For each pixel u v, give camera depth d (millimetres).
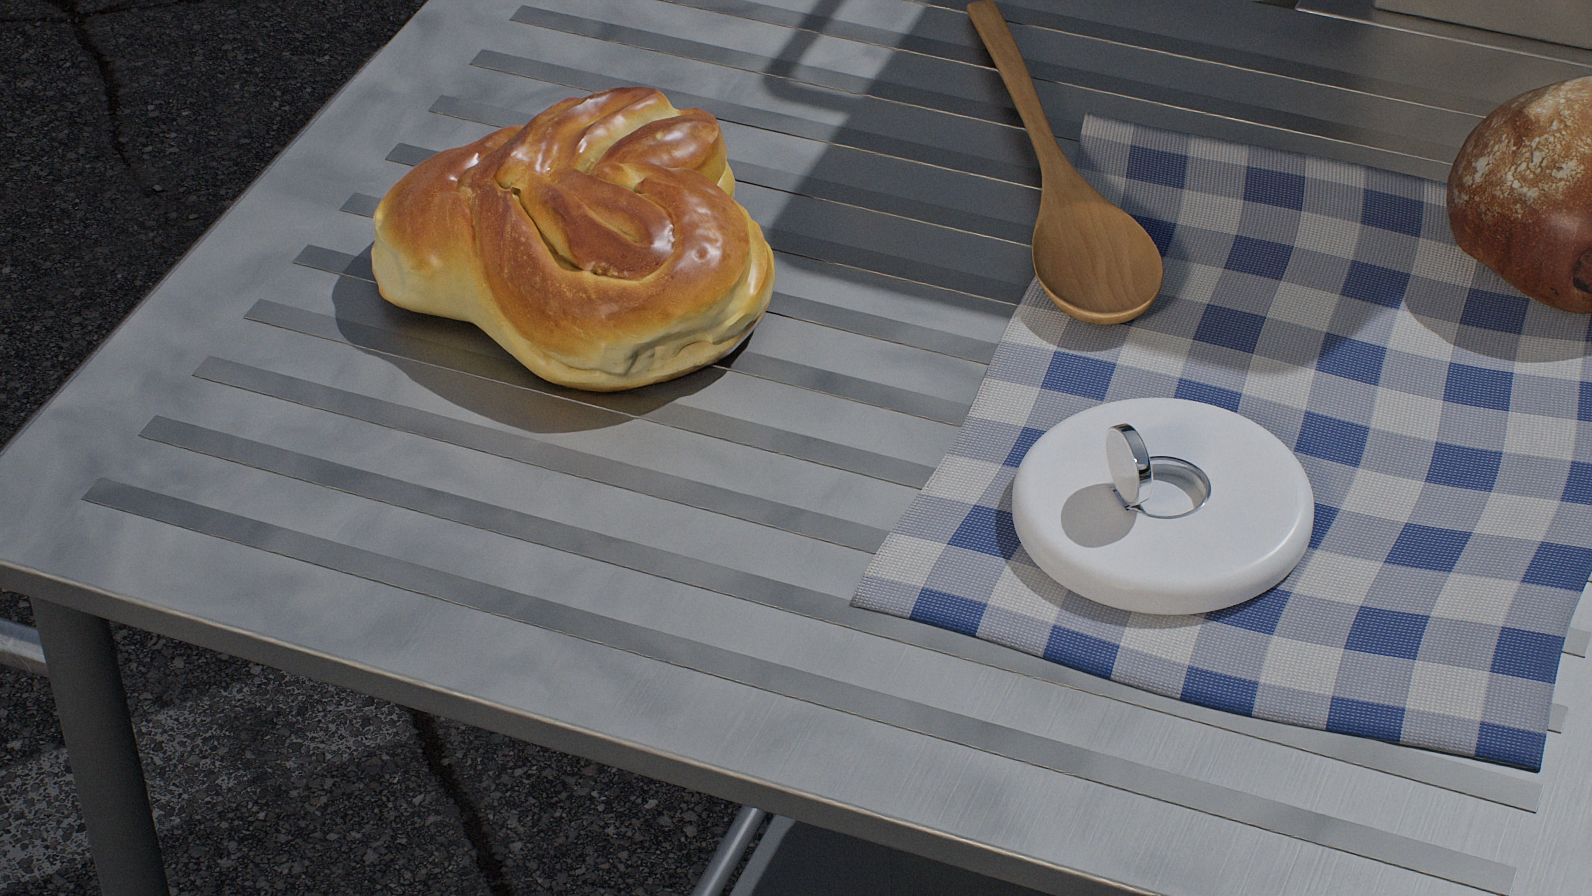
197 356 1110
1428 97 1222
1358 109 1217
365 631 998
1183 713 962
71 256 2614
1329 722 957
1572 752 947
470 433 1073
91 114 2778
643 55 1256
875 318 1119
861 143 1204
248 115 2772
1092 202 1146
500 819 2108
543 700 973
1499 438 1060
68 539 1035
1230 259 1142
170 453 1069
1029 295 1126
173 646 2245
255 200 1183
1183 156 1192
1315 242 1149
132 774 1125
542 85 1241
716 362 1094
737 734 959
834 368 1098
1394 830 924
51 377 2488
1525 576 1006
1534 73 1234
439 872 2072
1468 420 1068
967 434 1066
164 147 2736
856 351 1105
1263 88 1230
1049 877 919
